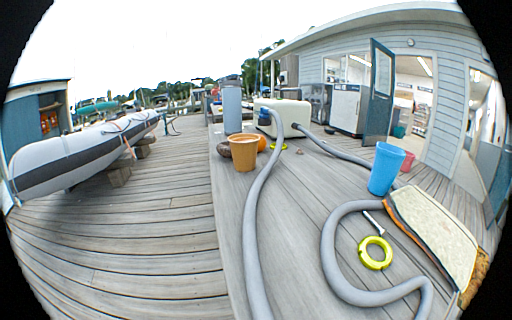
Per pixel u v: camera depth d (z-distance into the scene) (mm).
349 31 2581
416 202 172
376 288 94
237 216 222
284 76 826
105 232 717
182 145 2489
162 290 491
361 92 2428
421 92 3671
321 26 2851
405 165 1474
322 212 223
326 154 444
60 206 740
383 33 1745
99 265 469
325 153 452
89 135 755
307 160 405
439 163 1381
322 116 4102
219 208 238
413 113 3384
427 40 862
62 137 497
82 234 607
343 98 2912
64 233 517
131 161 1307
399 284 79
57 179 430
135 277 508
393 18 1233
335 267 121
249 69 45306
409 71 3664
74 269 327
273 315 94
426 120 3635
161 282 531
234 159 341
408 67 3319
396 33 1447
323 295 106
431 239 98
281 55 6410
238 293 116
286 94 870
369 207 206
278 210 233
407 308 51
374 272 114
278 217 219
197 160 1907
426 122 3810
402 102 3835
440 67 885
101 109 3510
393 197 183
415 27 942
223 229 198
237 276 135
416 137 3882
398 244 136
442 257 65
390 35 1609
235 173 343
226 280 131
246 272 128
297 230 194
